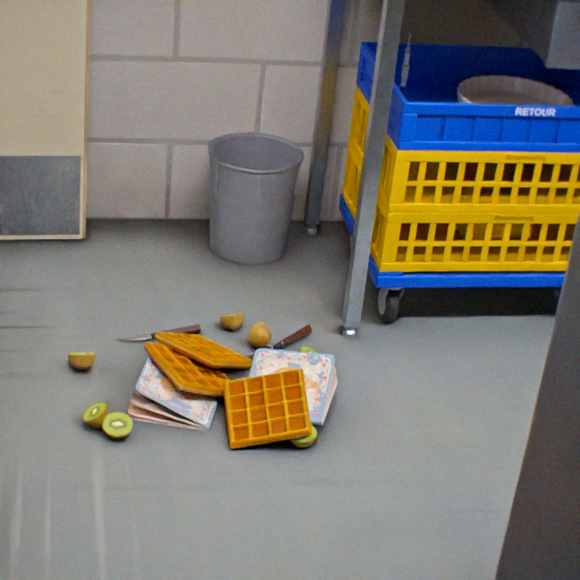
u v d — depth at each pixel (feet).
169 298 9.986
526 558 0.900
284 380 8.601
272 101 10.755
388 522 7.844
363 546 7.629
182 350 8.887
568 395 0.827
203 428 8.503
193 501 7.857
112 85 10.467
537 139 9.226
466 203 9.388
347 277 9.540
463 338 9.848
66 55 9.836
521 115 9.074
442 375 9.361
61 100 10.016
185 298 10.007
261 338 9.350
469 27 10.678
